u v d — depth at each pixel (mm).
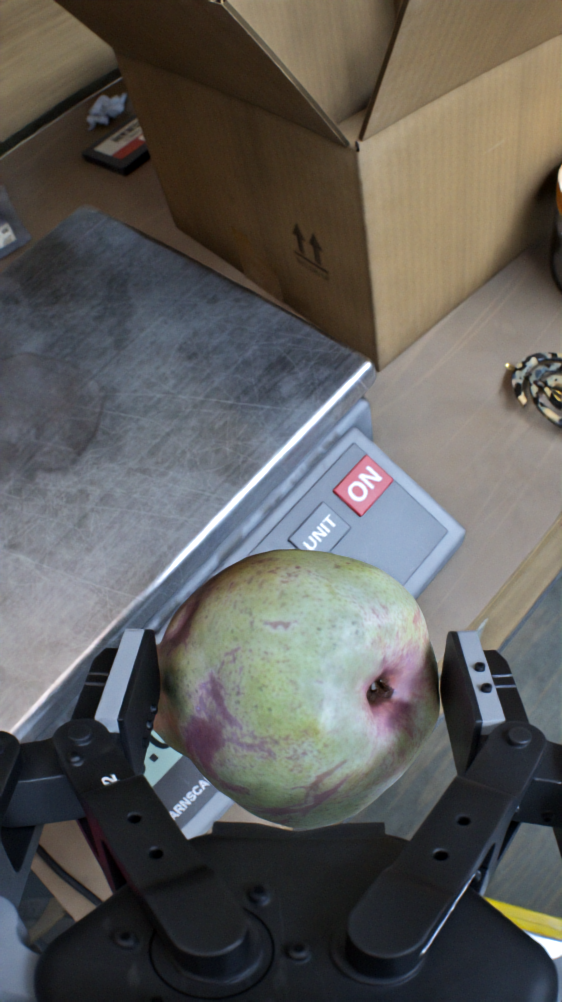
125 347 450
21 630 370
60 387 444
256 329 439
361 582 177
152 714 177
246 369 426
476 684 157
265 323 441
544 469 465
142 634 176
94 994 87
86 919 101
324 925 101
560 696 1235
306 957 94
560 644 1280
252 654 165
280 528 406
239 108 400
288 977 92
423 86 330
